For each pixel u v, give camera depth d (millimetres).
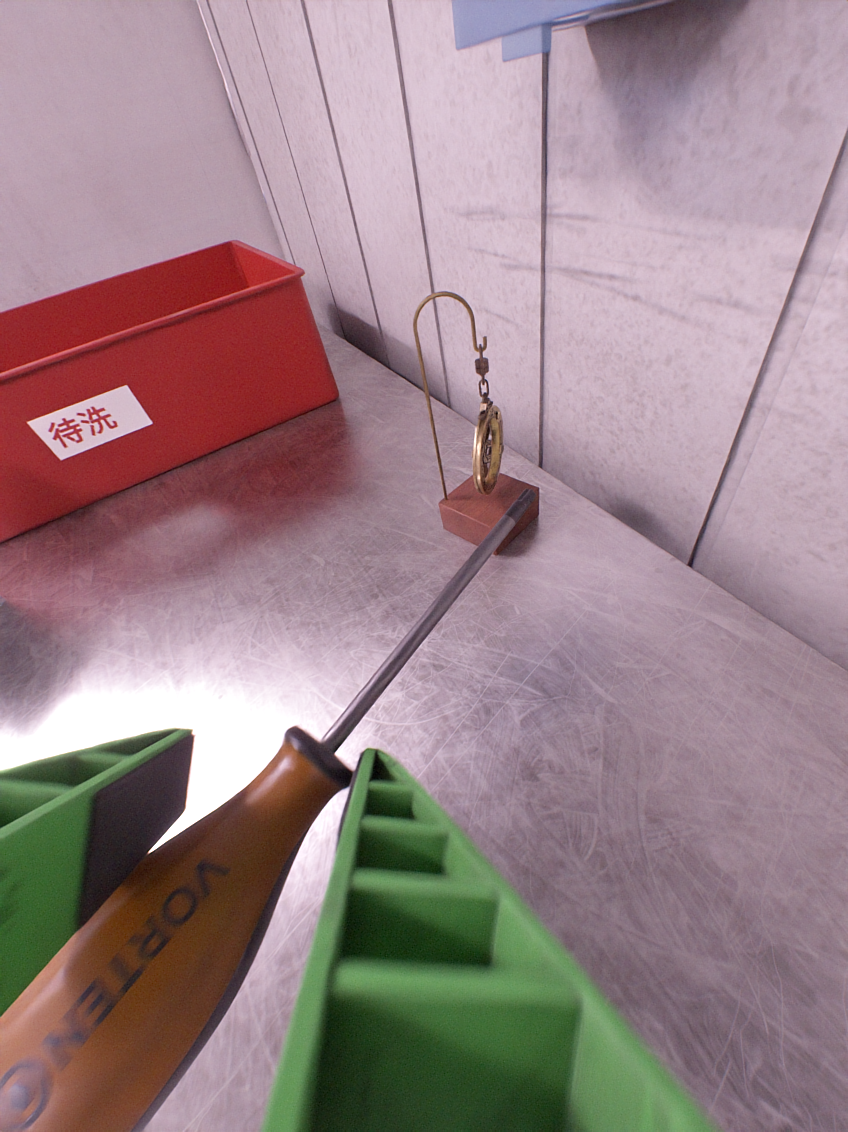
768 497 281
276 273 565
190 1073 187
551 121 287
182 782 100
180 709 311
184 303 727
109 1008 69
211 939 77
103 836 73
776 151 198
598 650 290
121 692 329
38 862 60
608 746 250
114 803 75
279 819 89
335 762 95
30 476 469
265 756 278
